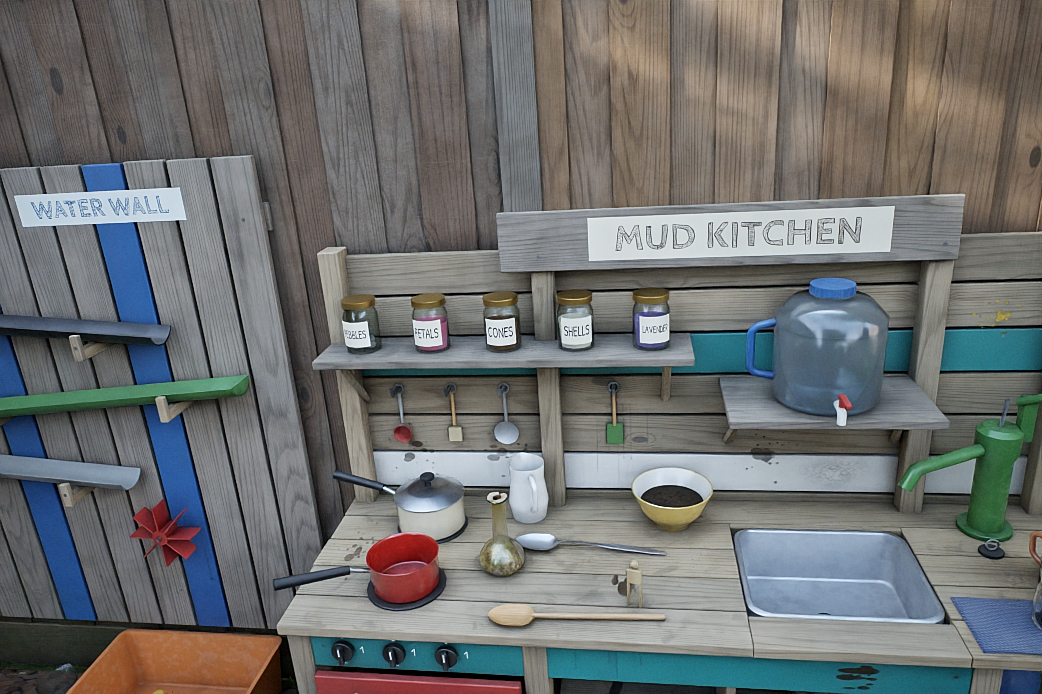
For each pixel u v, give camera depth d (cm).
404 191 163.0
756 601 158.0
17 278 179.2
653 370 164.8
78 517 201.9
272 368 177.9
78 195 169.5
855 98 143.9
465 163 158.5
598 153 154.6
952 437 160.6
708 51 145.3
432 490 166.0
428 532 163.5
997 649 125.4
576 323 151.8
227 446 188.6
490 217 162.4
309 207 167.3
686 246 149.3
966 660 124.9
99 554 205.3
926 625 132.1
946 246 142.6
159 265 172.8
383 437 180.2
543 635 136.1
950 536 155.0
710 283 156.5
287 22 154.3
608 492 176.8
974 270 148.3
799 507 168.3
